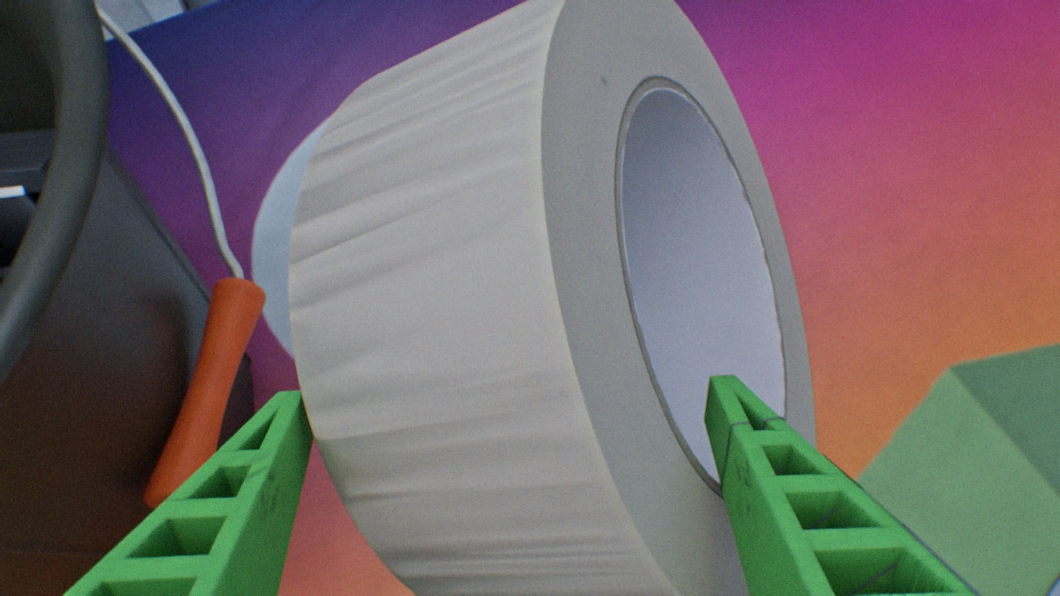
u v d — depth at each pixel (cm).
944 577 8.4
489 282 9.8
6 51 31.5
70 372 24.5
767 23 51.9
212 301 33.7
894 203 45.1
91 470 27.2
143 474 30.7
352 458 11.5
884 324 41.9
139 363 28.5
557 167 10.0
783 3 52.6
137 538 9.2
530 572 11.2
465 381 10.1
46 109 34.4
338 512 39.8
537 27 11.0
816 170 46.5
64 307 23.6
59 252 19.8
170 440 31.1
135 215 29.3
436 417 10.5
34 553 26.4
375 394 11.0
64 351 23.9
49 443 24.5
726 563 12.0
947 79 48.7
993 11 50.8
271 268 46.6
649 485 10.3
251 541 9.6
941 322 41.7
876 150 46.8
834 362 41.2
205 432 31.4
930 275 42.9
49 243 19.7
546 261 9.4
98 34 23.2
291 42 54.6
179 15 56.7
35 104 34.5
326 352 11.4
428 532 11.5
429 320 10.3
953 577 8.4
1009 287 42.3
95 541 29.7
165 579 8.7
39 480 24.8
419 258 10.5
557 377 9.4
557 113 10.3
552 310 9.3
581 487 9.8
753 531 10.2
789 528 9.2
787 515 9.4
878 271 43.3
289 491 11.2
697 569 11.1
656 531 10.2
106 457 27.8
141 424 29.4
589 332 9.8
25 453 23.6
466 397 10.2
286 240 47.4
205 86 53.4
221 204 48.9
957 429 39.1
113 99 53.6
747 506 10.4
